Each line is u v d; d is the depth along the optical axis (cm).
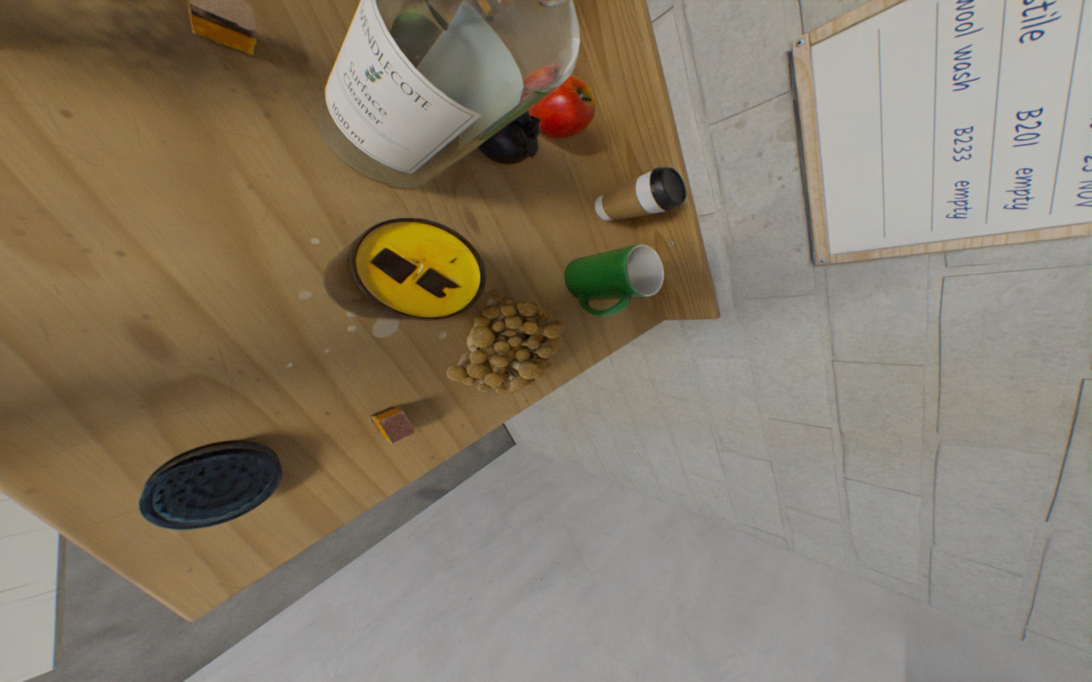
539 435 126.7
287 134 24.0
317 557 98.5
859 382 47.9
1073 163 27.8
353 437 26.9
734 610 67.6
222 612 85.0
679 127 44.7
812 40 32.6
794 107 37.1
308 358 24.9
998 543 48.1
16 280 16.8
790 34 34.5
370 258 19.9
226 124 21.9
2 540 23.6
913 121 31.8
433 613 82.0
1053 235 30.1
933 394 43.6
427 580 91.5
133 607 75.2
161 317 20.0
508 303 31.0
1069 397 36.2
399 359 29.3
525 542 95.9
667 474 89.1
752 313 52.1
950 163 31.7
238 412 22.3
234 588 22.2
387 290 20.5
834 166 36.7
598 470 112.2
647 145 46.5
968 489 46.7
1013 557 47.8
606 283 38.3
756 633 63.1
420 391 30.6
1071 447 38.0
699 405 69.2
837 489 59.8
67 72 17.8
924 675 52.9
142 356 19.5
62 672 69.0
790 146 38.9
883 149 33.9
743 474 71.8
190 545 20.9
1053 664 50.9
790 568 72.6
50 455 17.5
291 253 24.2
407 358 29.8
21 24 16.8
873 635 58.9
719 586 72.5
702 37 38.5
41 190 17.2
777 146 39.6
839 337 46.5
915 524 54.3
